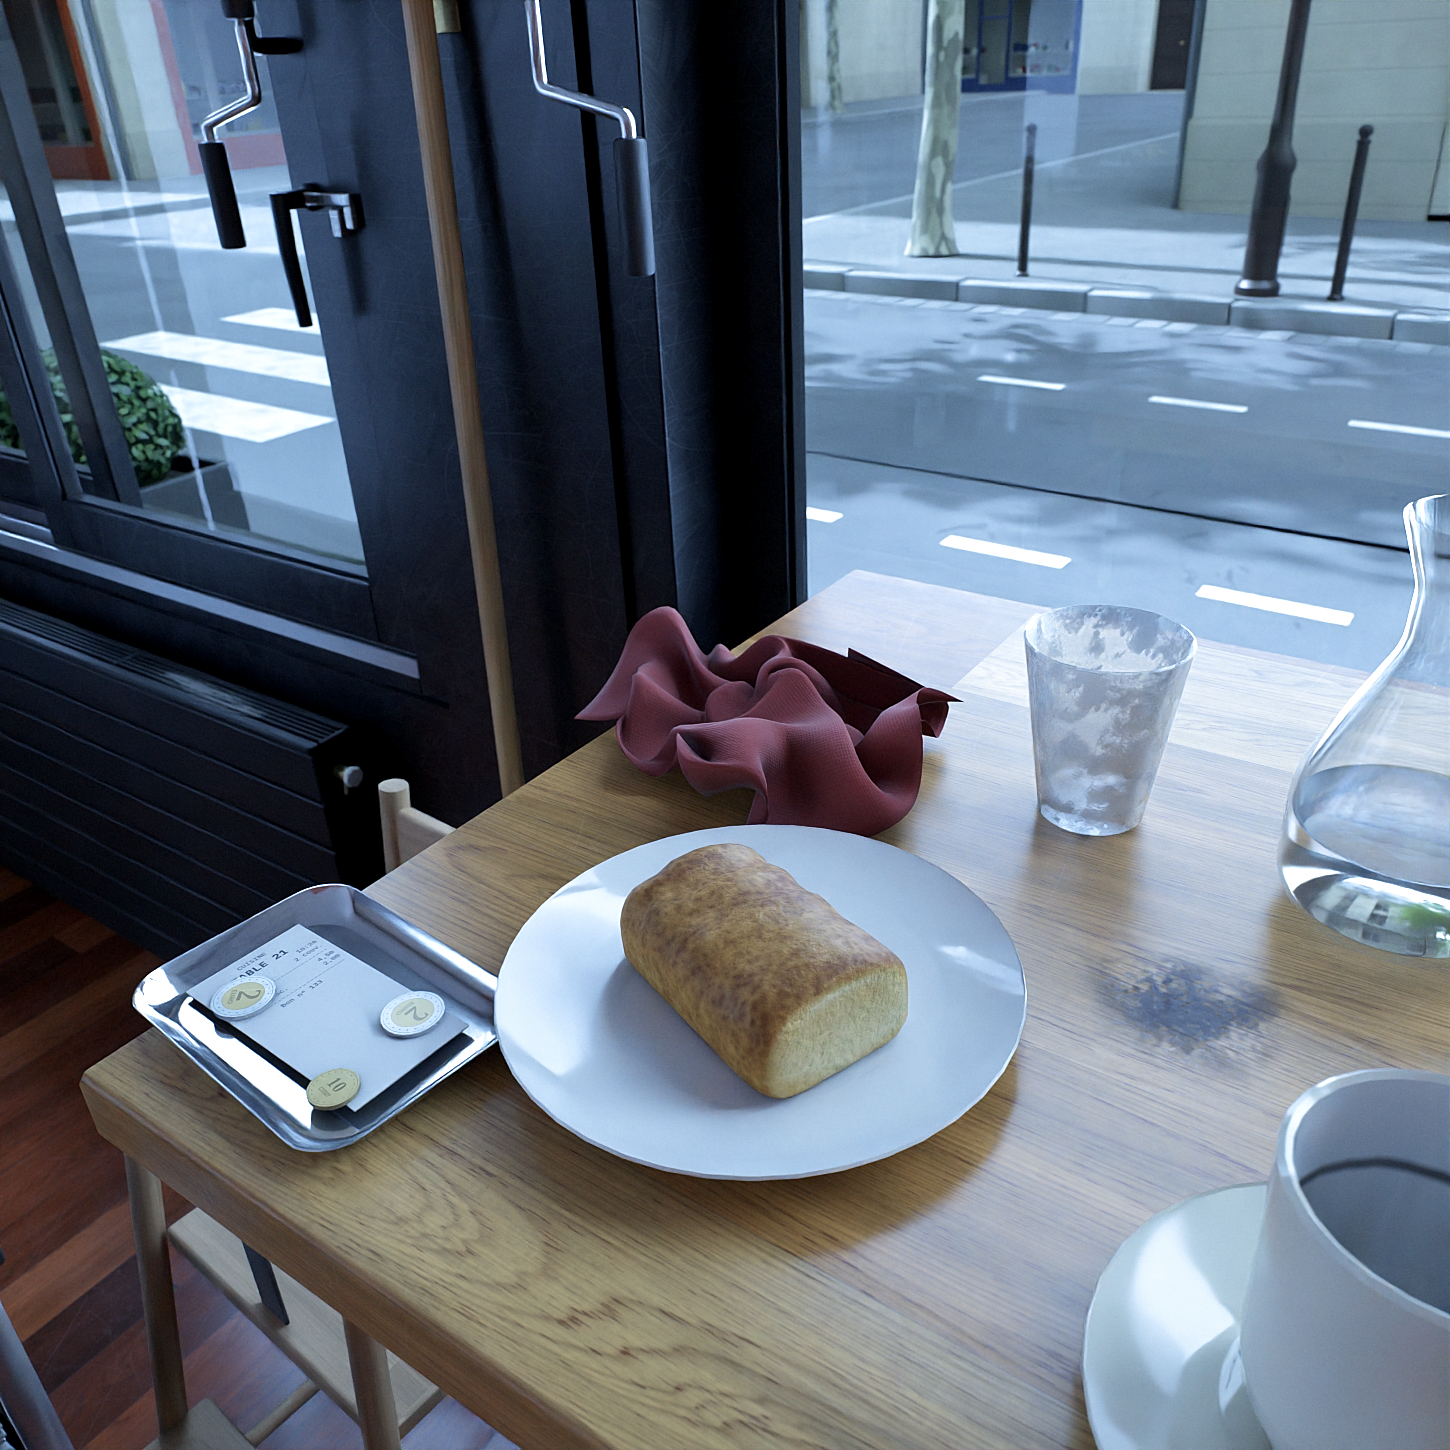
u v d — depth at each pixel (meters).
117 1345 1.639
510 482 1.284
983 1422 0.347
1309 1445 0.299
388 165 1.198
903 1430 0.346
